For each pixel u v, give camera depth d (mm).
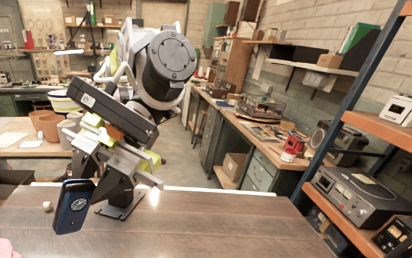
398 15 719
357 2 1306
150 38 255
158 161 331
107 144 304
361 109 1330
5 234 720
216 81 3328
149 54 234
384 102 1184
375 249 849
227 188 2364
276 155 1388
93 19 3699
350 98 935
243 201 926
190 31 4019
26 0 3654
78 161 330
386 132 787
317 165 1174
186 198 918
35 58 4263
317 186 1164
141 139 251
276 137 1678
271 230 794
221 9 3476
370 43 1196
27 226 753
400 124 838
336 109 1521
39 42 4093
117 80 252
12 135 1588
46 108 3621
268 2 2333
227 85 2759
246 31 2890
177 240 732
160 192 943
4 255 609
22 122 1853
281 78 2160
